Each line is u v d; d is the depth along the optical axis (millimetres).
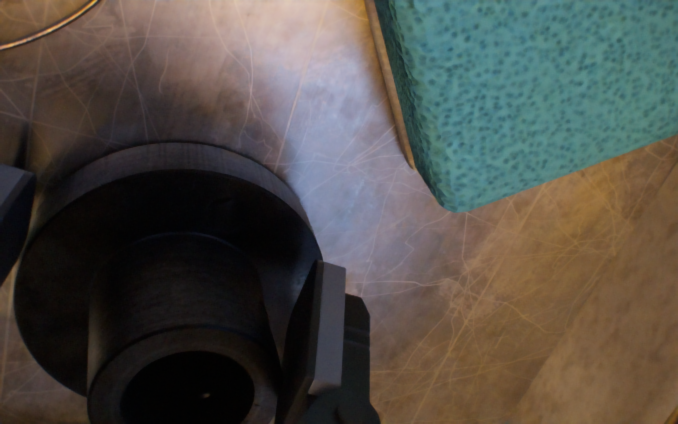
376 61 177
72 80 163
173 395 177
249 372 158
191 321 150
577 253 225
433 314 224
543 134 161
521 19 145
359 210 199
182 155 171
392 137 189
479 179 163
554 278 228
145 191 166
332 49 173
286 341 175
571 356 333
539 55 150
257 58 170
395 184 197
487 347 237
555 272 227
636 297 307
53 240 168
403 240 207
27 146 169
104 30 160
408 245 208
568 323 240
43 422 211
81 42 160
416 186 199
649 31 153
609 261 229
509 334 236
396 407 242
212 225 177
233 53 169
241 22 165
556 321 238
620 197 217
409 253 210
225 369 179
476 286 222
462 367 239
